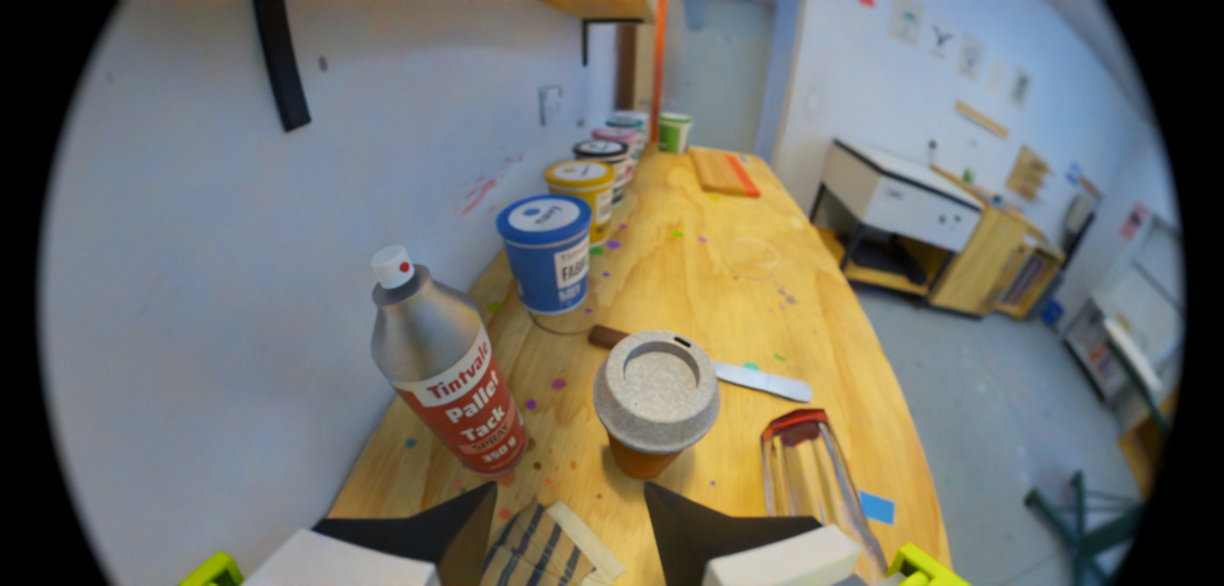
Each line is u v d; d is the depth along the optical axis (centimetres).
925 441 99.4
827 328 35.8
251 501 11.5
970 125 127.2
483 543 7.9
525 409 27.8
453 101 31.5
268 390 14.7
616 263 45.5
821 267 46.4
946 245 132.4
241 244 12.1
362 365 24.8
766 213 61.0
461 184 37.4
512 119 46.6
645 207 60.1
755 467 23.4
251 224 12.6
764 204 64.6
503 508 20.8
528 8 40.7
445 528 6.2
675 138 86.7
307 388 18.4
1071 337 115.2
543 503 21.4
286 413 16.1
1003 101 101.5
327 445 20.0
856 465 22.2
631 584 16.9
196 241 8.8
